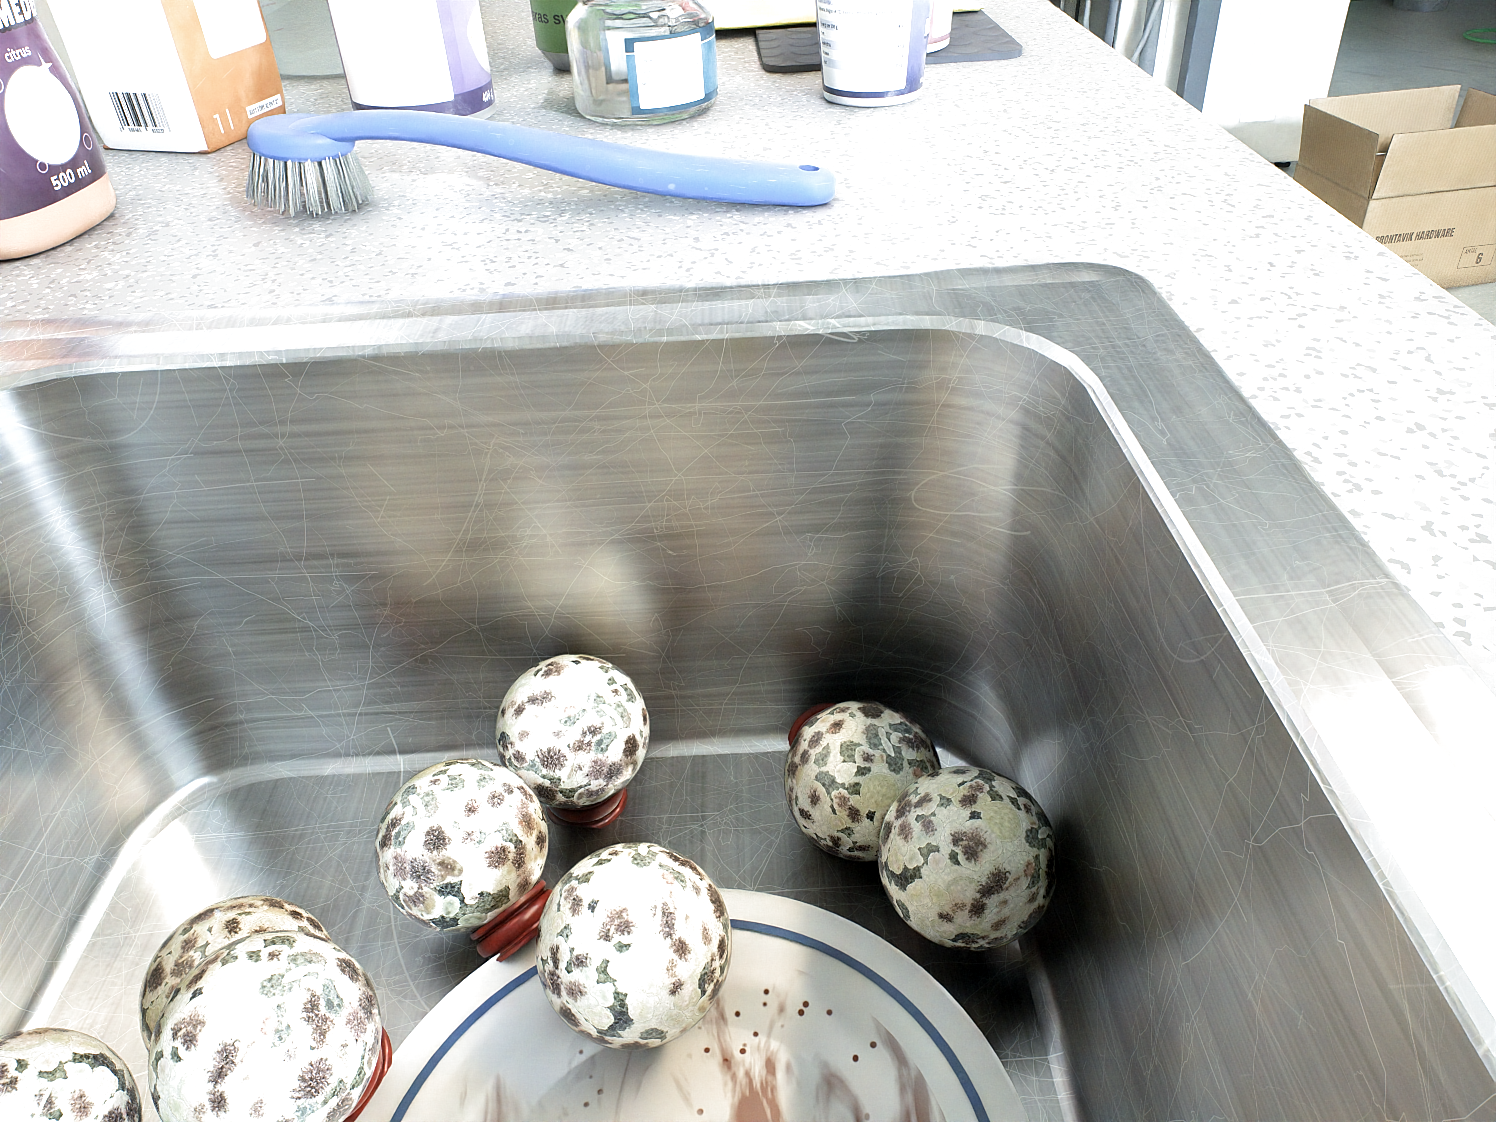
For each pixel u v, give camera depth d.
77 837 0.390
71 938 0.378
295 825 0.418
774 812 0.412
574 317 0.366
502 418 0.368
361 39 0.548
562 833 0.409
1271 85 3.095
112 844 0.407
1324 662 0.215
